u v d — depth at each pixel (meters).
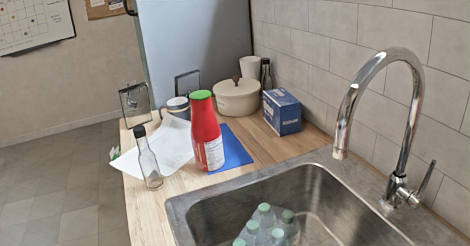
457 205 0.444
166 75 1.094
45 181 2.153
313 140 0.818
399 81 0.539
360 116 0.682
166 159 0.792
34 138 2.897
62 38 2.642
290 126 0.848
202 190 0.657
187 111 0.935
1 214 1.750
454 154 0.440
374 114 0.633
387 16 0.523
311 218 0.755
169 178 0.712
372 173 0.646
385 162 0.628
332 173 0.670
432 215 0.496
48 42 2.591
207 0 1.039
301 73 0.896
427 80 0.471
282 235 0.521
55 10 2.501
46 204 1.883
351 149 0.745
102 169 2.293
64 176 2.216
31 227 1.652
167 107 0.921
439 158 0.476
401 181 0.502
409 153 0.480
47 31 2.546
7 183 2.125
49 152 2.603
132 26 2.919
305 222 0.745
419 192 0.464
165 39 1.037
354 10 0.607
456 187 0.443
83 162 2.407
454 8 0.376
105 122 3.150
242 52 1.183
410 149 0.476
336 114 0.776
